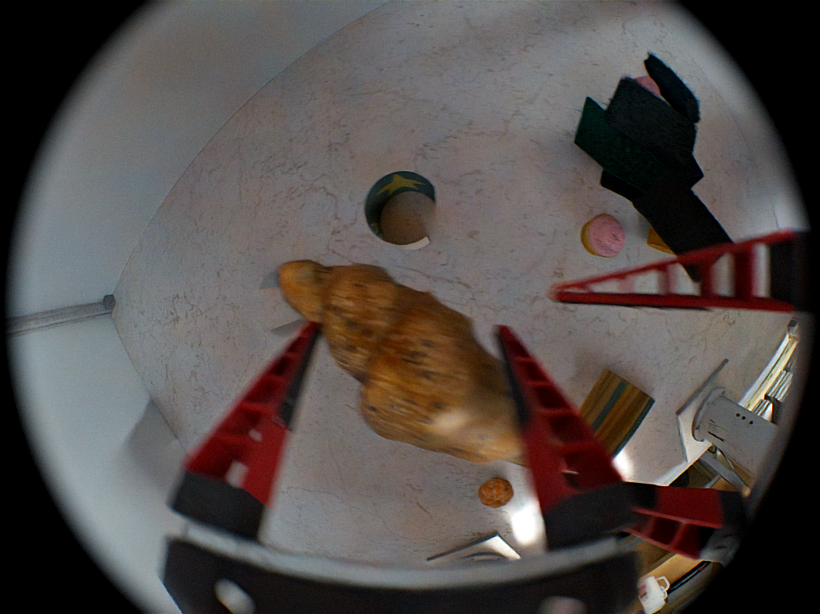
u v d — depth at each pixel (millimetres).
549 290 378
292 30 294
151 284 450
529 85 335
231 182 402
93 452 288
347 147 378
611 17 280
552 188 357
